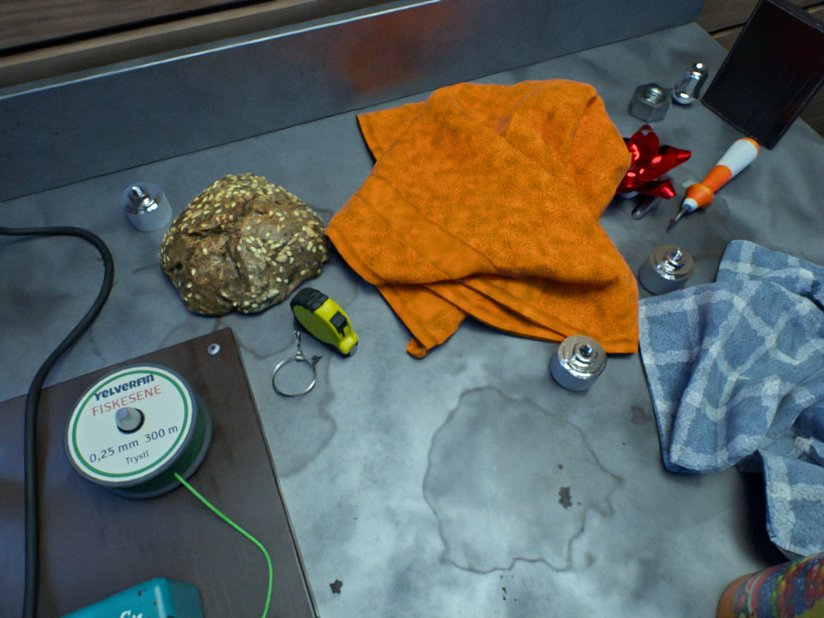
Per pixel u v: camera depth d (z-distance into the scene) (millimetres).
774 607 254
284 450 345
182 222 386
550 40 523
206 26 406
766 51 447
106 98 402
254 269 378
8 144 401
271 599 288
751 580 290
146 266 410
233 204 384
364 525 324
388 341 385
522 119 418
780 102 459
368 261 390
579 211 382
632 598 309
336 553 316
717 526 329
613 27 541
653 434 355
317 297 348
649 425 358
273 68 434
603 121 420
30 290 398
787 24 425
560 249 370
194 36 408
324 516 326
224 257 378
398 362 377
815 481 304
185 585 270
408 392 366
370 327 390
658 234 438
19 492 311
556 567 316
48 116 396
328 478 337
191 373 350
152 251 417
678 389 366
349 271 413
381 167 426
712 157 482
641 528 327
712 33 641
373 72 474
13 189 431
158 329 385
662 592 311
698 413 337
